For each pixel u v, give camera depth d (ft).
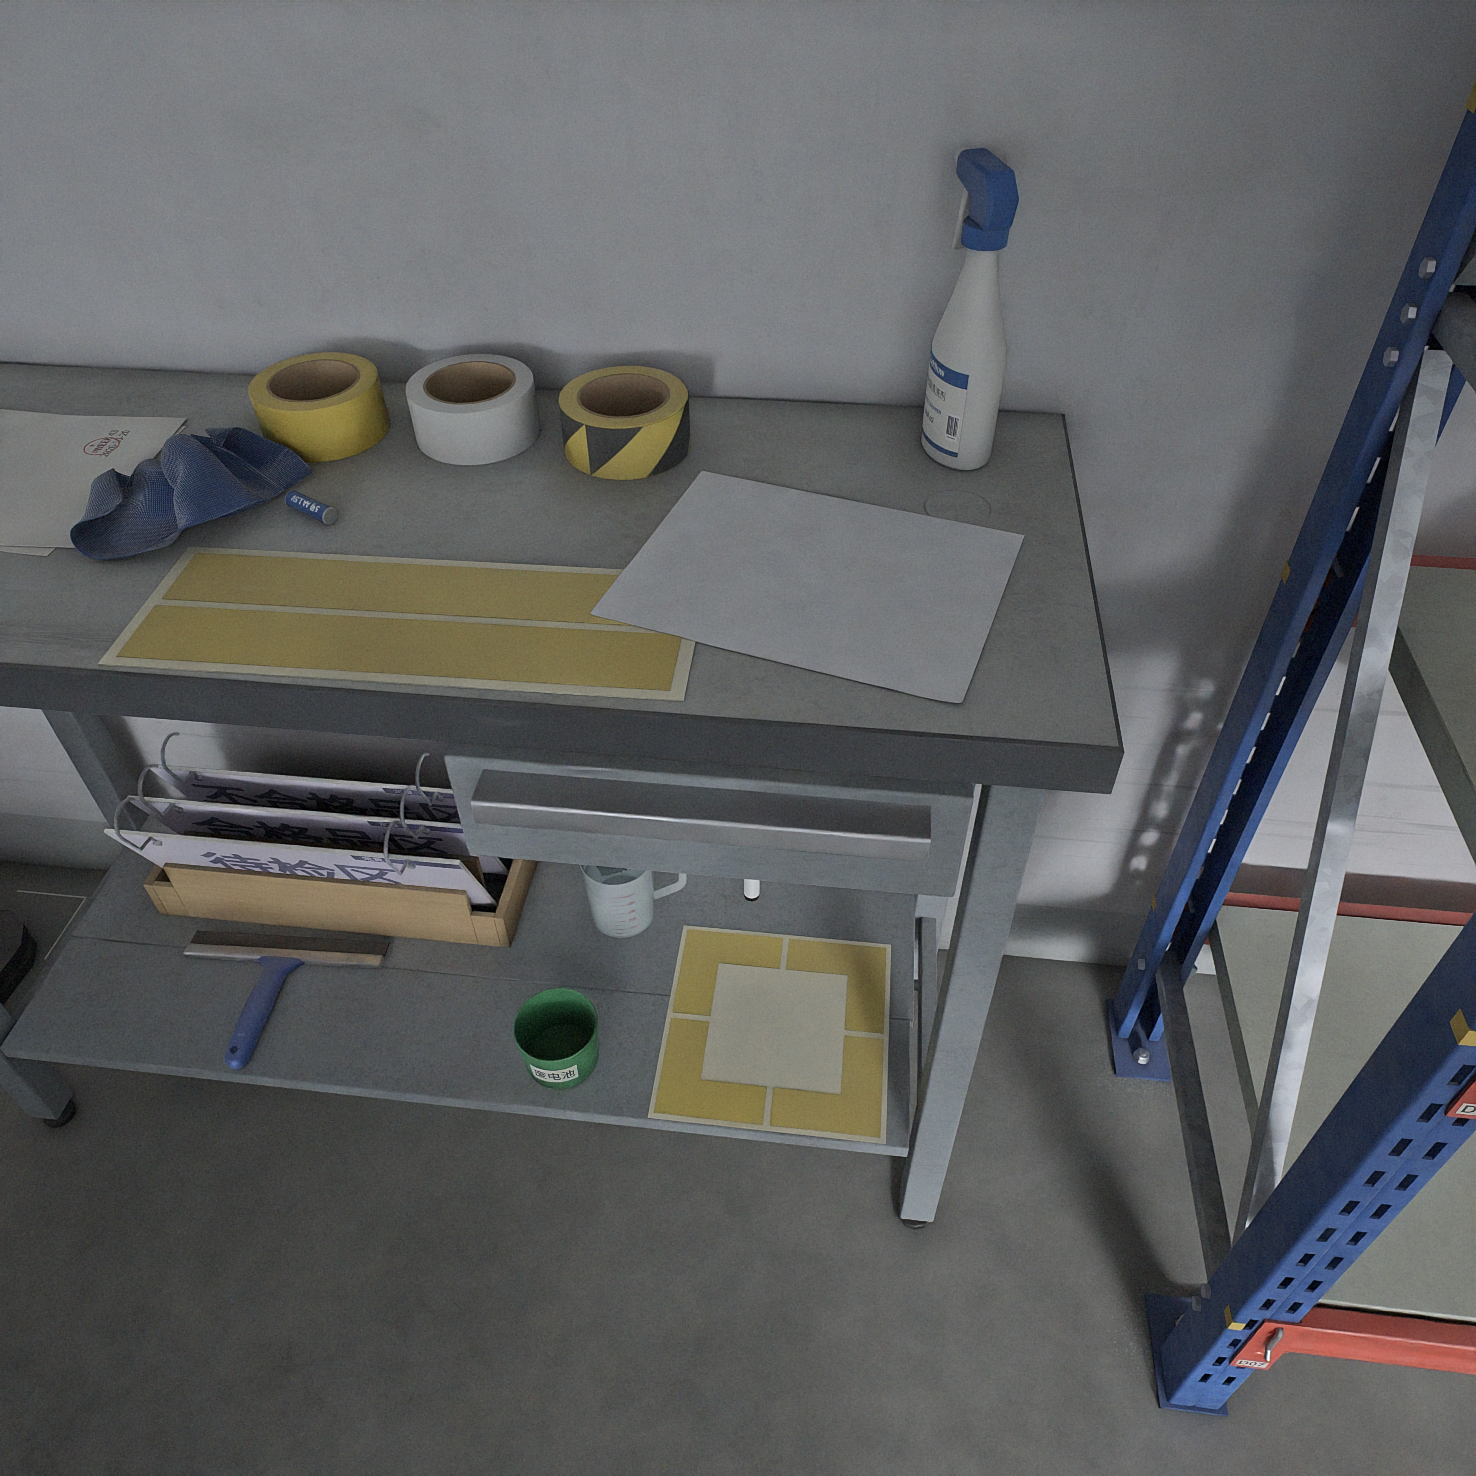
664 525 3.034
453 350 3.572
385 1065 4.265
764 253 3.245
